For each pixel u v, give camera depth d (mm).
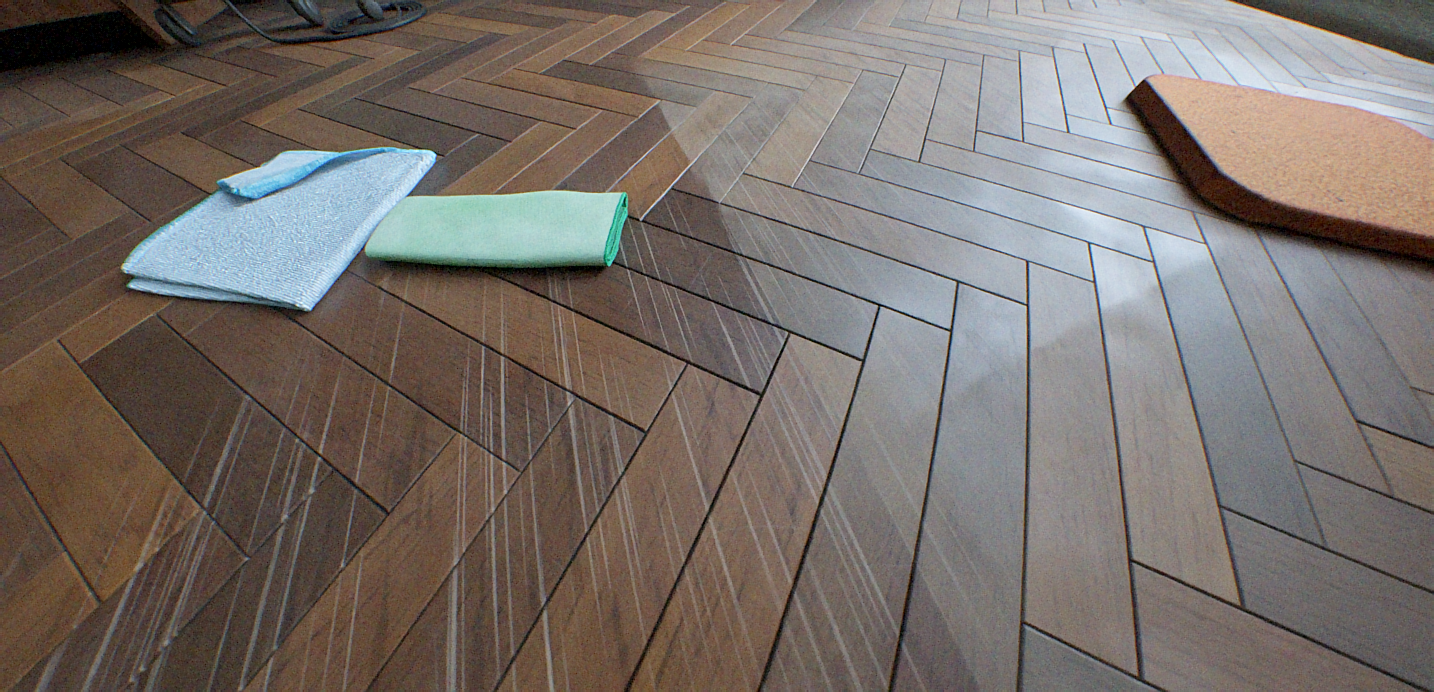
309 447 178
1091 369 197
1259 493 159
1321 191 259
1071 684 126
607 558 151
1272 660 127
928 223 265
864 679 129
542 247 230
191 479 168
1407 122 368
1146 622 135
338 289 235
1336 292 228
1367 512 154
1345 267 241
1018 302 225
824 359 202
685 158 312
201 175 318
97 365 204
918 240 254
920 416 184
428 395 192
